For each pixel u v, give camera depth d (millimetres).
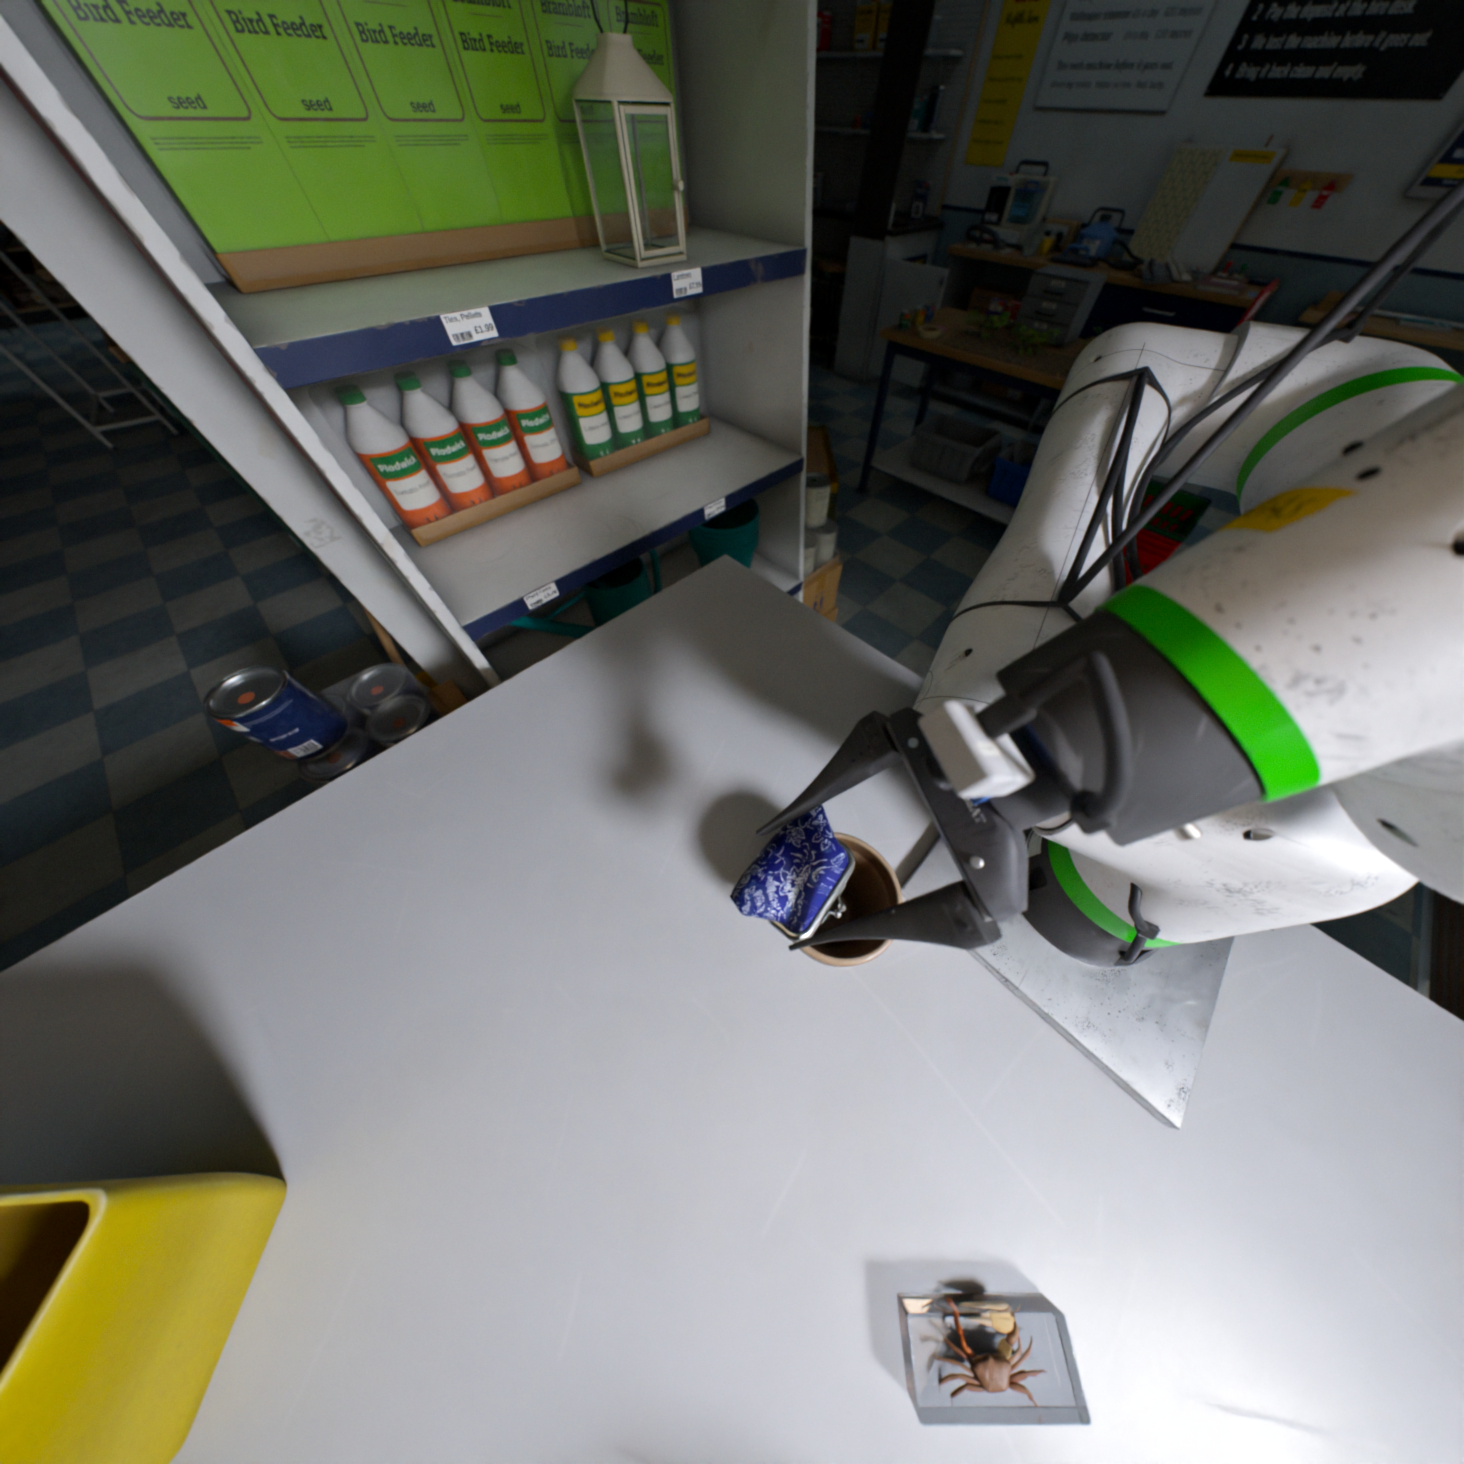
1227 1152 362
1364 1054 402
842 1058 393
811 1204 340
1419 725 134
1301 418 352
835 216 3535
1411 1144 367
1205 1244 332
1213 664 149
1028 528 372
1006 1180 350
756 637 699
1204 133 2416
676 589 764
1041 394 1855
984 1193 345
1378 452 141
